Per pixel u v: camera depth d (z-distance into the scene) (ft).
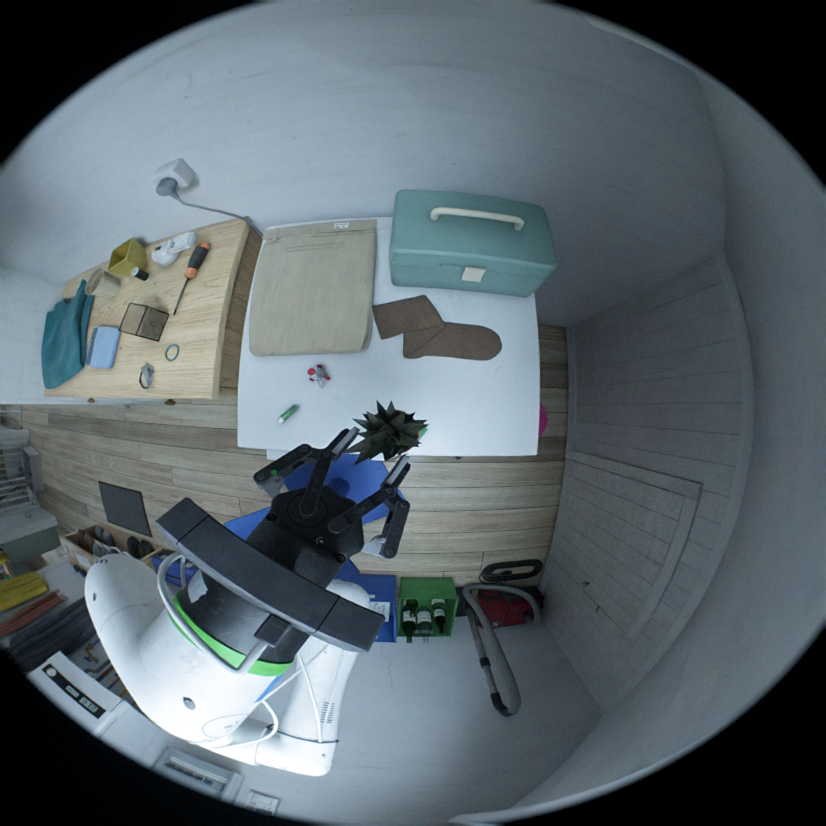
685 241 1.369
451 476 4.536
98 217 1.005
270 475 0.712
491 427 1.746
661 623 1.535
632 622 1.924
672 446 2.230
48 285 1.463
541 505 4.539
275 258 1.654
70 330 1.484
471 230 1.287
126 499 4.516
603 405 3.582
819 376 0.331
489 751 1.093
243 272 1.876
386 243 1.746
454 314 1.746
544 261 1.287
